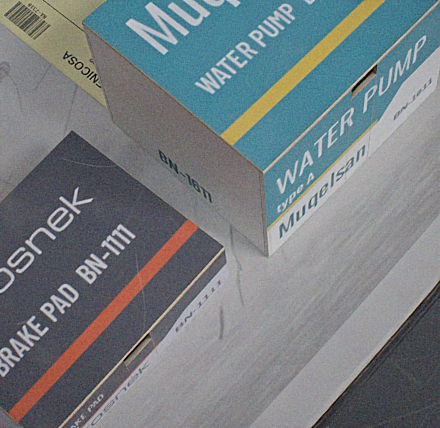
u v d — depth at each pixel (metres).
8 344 0.629
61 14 0.796
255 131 0.598
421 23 0.626
